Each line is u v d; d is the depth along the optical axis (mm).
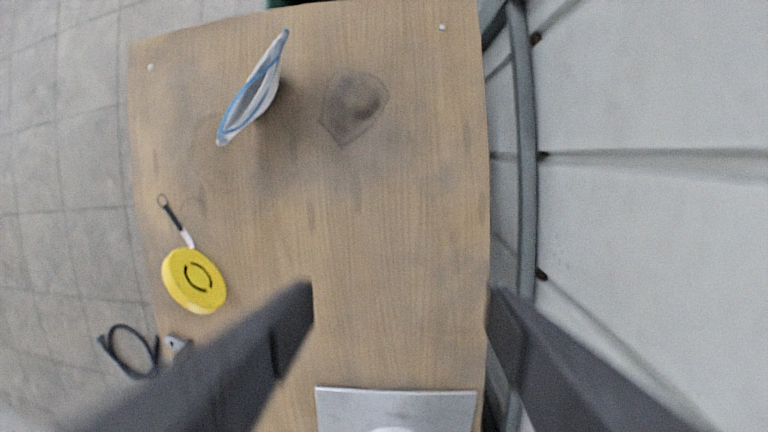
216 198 605
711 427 201
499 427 881
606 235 396
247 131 585
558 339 62
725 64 186
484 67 962
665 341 272
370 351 624
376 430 635
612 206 380
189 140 595
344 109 569
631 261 340
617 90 346
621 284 360
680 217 259
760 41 149
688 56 226
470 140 561
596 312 417
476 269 589
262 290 623
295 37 557
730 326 192
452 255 589
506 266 868
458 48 542
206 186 604
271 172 592
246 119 508
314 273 611
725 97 193
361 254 600
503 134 841
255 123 582
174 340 638
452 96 554
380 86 560
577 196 474
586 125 431
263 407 65
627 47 313
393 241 593
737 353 180
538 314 74
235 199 603
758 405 150
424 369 622
